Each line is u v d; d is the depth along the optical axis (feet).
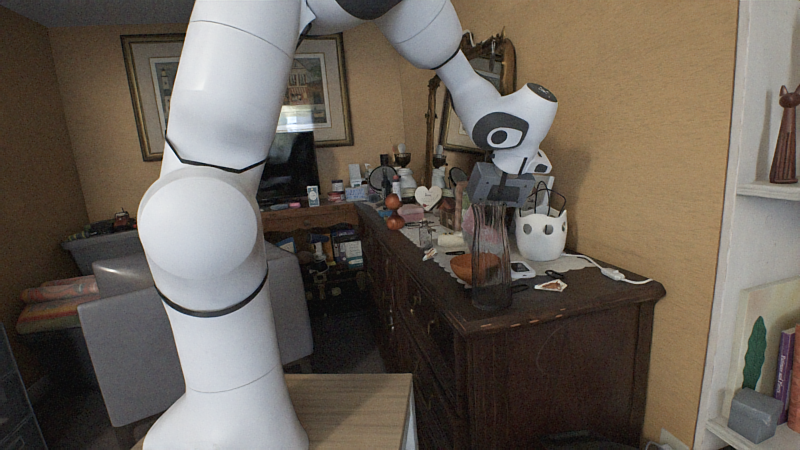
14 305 5.687
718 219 2.231
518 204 2.976
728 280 2.237
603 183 3.134
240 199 1.093
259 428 1.413
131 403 3.786
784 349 2.247
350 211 8.129
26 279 6.017
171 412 1.464
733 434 2.298
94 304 3.516
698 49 2.208
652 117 2.591
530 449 2.637
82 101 7.596
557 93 3.561
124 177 8.080
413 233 4.577
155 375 3.891
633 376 2.772
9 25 6.133
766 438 2.219
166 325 3.906
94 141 7.794
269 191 8.048
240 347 1.337
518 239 3.285
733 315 2.313
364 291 8.594
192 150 1.350
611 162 3.018
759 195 1.988
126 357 3.712
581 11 3.106
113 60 7.612
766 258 2.299
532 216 3.117
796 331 2.209
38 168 6.613
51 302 5.801
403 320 4.236
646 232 2.768
